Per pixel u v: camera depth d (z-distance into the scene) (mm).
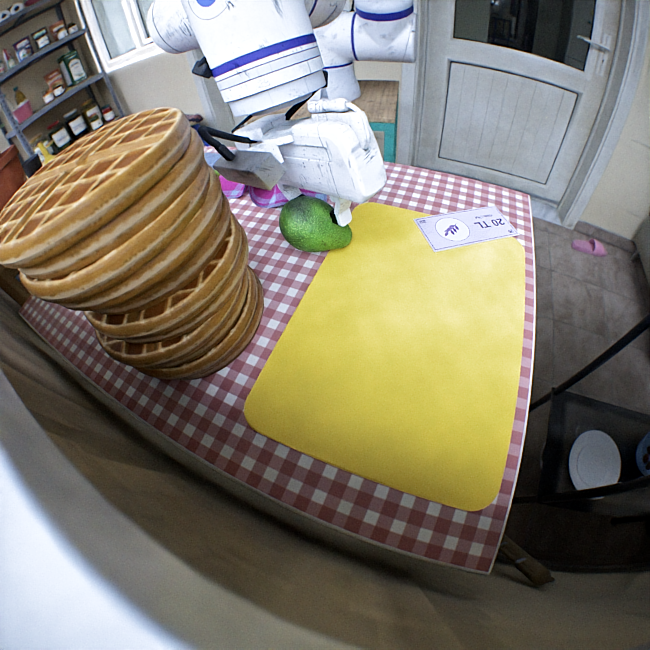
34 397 172
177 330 240
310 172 280
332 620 94
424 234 391
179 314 222
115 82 1703
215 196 213
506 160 1449
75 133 1702
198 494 227
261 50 185
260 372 304
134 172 137
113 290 169
